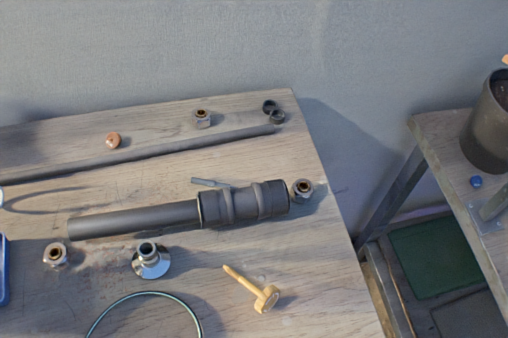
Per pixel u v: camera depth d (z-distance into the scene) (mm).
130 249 517
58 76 597
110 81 633
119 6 529
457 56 770
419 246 1237
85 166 572
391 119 901
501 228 705
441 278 1183
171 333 459
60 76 598
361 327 477
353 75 754
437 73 802
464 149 800
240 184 587
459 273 1196
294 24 626
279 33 634
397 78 788
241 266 515
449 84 841
